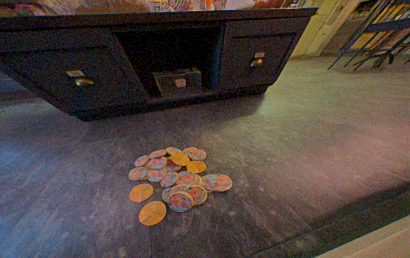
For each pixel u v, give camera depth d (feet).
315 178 1.009
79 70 1.584
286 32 1.860
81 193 1.063
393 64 4.999
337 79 3.668
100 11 1.282
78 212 0.926
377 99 2.231
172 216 0.852
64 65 1.516
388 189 0.891
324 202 0.851
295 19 1.741
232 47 1.854
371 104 2.078
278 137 1.512
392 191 0.877
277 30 1.803
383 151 1.194
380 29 3.775
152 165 1.145
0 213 0.968
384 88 2.691
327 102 2.293
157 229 0.794
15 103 4.369
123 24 1.343
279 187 0.969
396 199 0.832
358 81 3.313
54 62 1.468
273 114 2.050
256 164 1.182
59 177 1.239
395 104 2.009
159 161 1.145
